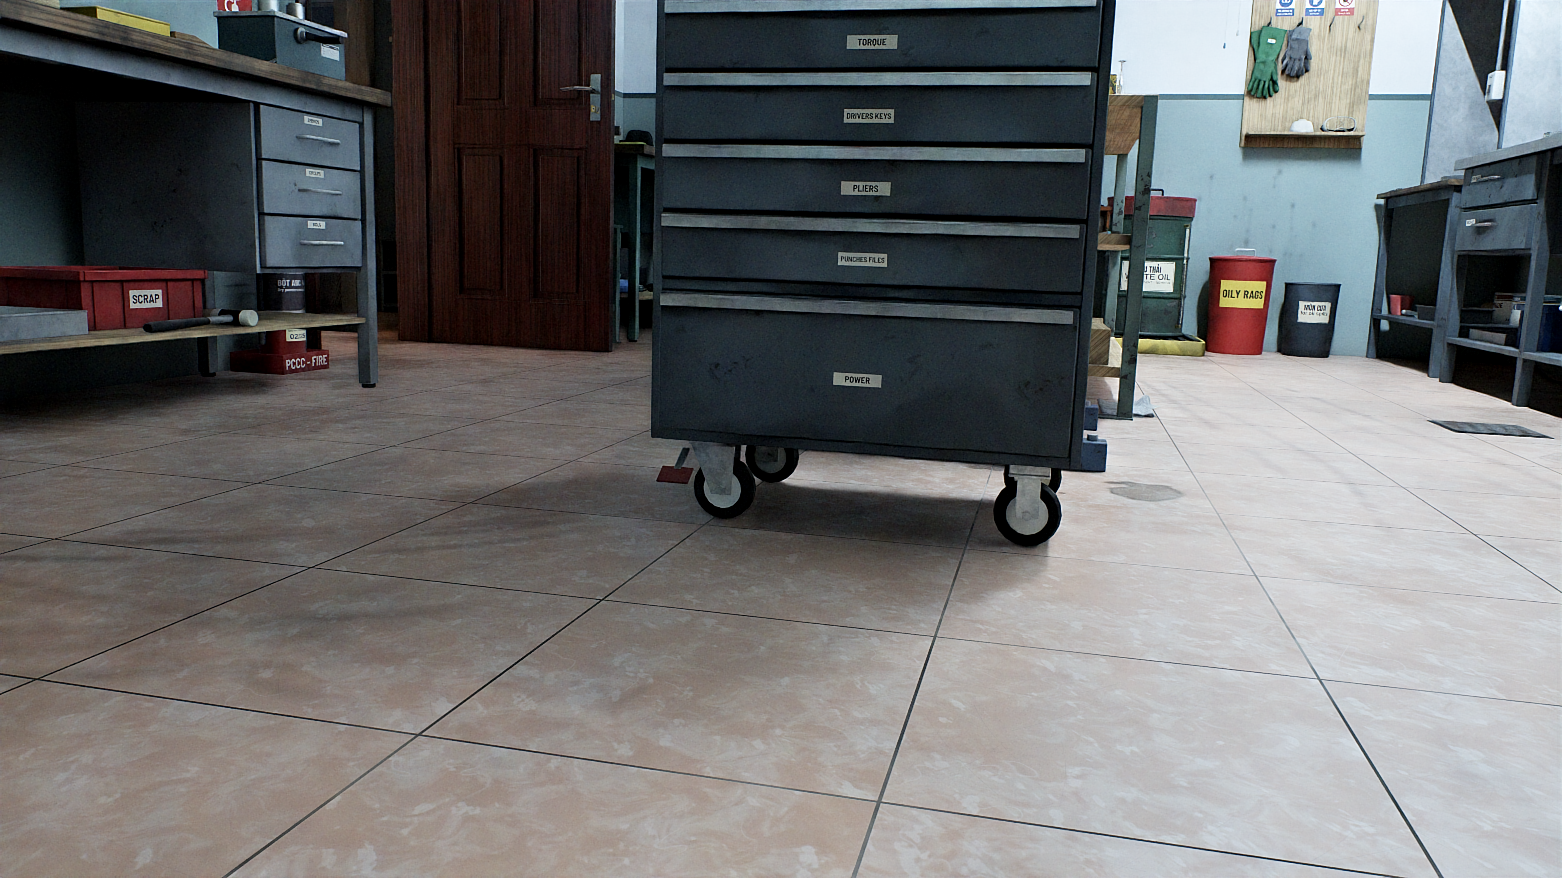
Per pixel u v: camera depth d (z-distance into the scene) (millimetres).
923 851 802
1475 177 4150
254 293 3555
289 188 2786
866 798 877
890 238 1570
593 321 4388
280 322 2849
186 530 1595
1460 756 991
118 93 2911
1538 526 1921
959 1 1482
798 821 838
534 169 4374
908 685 1111
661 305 1664
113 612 1243
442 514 1739
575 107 4283
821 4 1524
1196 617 1358
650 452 2327
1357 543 1756
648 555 1548
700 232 1633
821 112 1567
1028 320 1521
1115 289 4313
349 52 6100
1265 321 5499
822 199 1585
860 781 905
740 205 1614
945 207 1547
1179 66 5650
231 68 2506
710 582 1432
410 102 4512
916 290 1588
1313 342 5446
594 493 1924
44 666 1084
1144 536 1754
